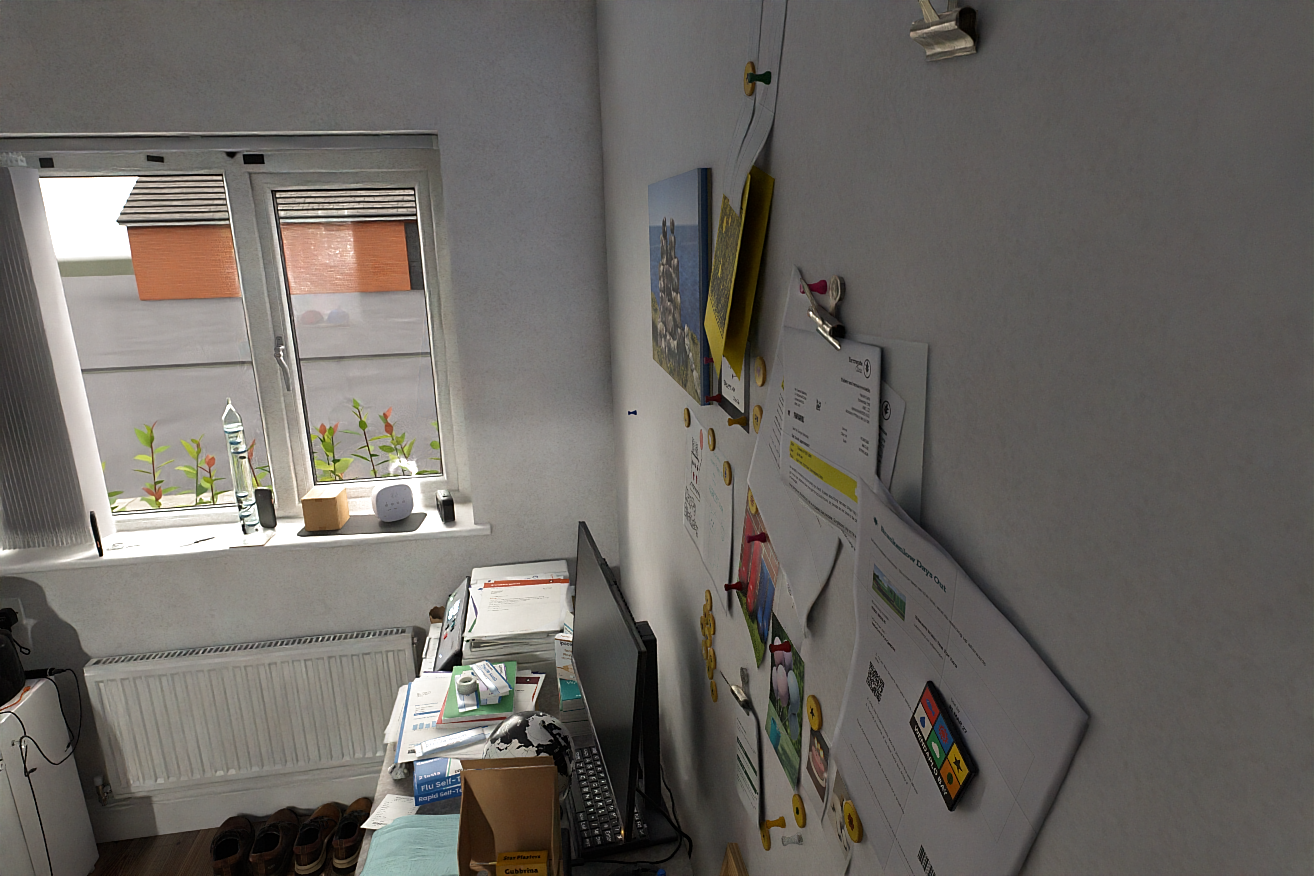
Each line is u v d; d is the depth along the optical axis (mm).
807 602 713
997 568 427
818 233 651
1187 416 296
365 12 2047
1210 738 295
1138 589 326
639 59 1486
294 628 2428
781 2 699
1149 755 326
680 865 1367
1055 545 377
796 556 759
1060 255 360
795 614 779
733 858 1079
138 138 2103
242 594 2375
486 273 2259
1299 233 249
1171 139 295
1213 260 280
